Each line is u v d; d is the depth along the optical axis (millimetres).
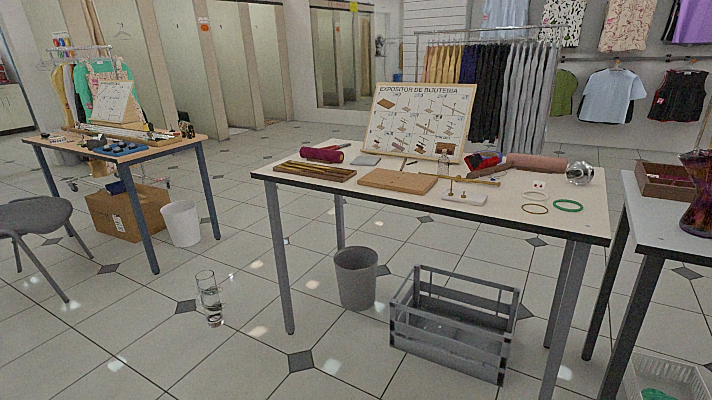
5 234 1896
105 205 2703
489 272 2214
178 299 2089
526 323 1811
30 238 2855
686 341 1669
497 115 3152
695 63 3870
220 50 6004
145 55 4576
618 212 2880
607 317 1828
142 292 2162
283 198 3403
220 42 5940
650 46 4001
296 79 6542
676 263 2226
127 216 2624
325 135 5661
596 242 901
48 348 1779
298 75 6488
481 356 1476
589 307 1899
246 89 6027
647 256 886
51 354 1743
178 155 4920
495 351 1650
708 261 800
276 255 1617
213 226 2663
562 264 1486
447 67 3279
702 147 4088
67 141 2364
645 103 4199
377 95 1637
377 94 1638
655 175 1233
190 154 4944
